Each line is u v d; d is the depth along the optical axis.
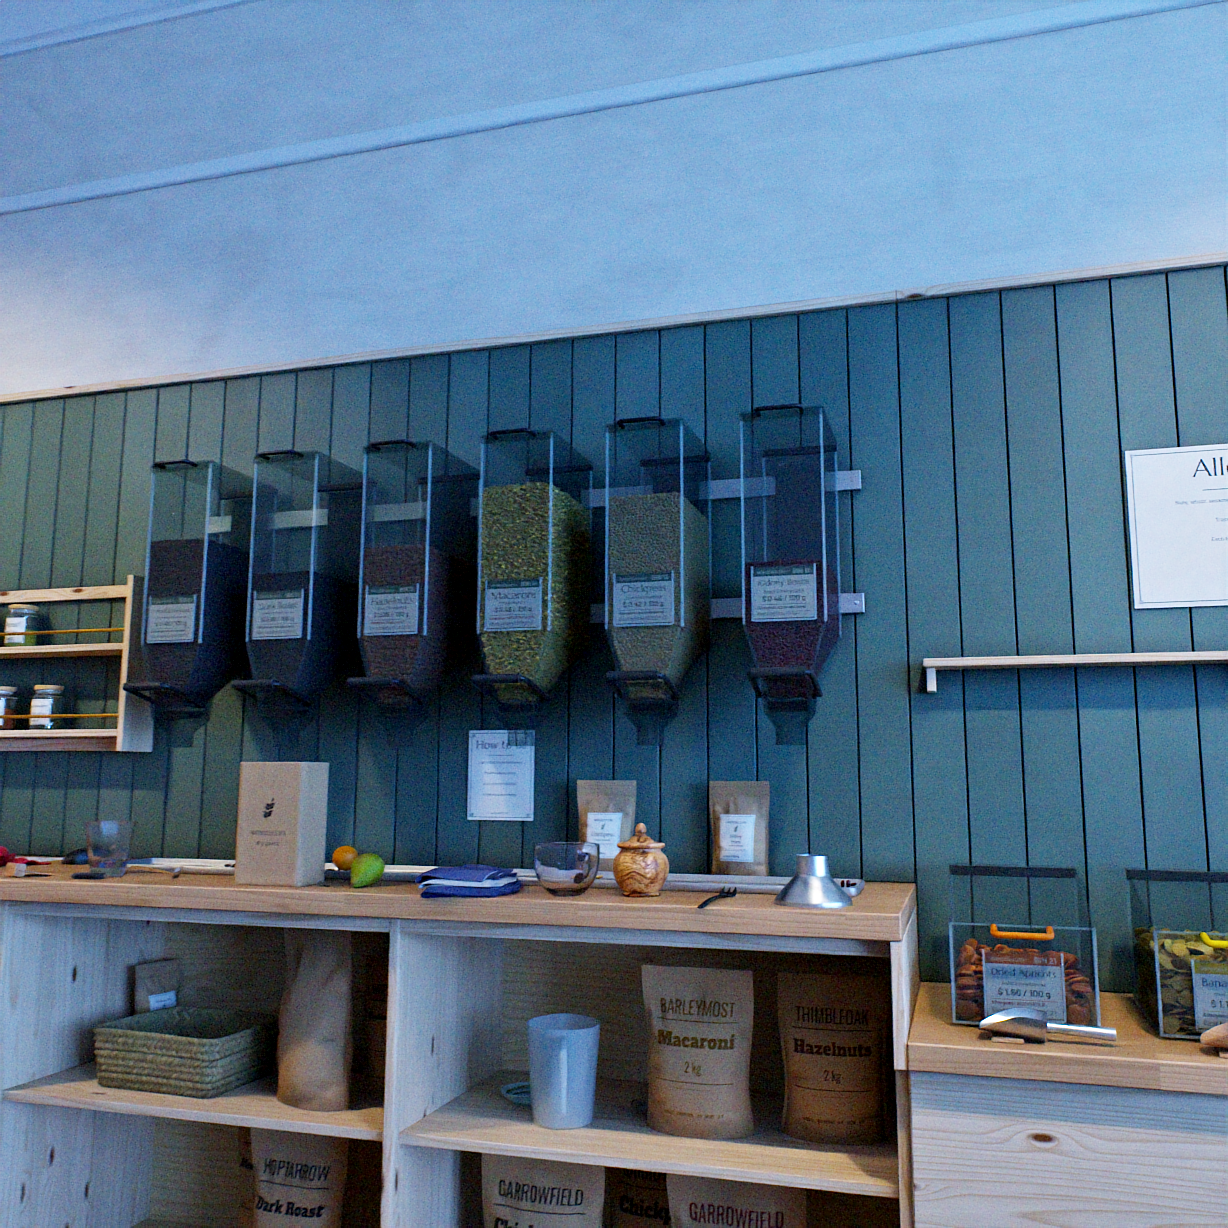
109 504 2.839
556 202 2.628
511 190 2.668
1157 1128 1.556
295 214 2.842
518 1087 2.142
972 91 2.374
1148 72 2.272
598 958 2.317
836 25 2.485
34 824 2.768
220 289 2.877
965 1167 1.620
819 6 2.503
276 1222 2.107
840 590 2.271
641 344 2.474
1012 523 2.192
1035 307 2.236
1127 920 2.036
